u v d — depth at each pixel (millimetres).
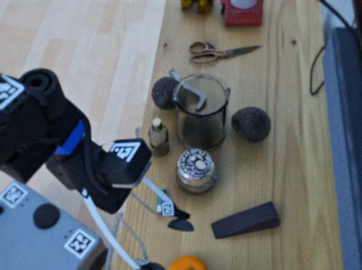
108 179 491
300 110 940
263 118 838
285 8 1129
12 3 1996
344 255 585
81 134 497
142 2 1969
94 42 1831
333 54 725
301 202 817
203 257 763
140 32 1857
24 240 1174
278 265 751
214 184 844
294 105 948
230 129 917
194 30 1094
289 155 876
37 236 1179
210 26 1100
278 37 1069
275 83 985
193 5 1148
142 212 816
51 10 1958
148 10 1936
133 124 1581
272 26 1092
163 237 787
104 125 1582
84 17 1924
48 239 1173
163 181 852
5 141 395
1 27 1905
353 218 560
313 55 1031
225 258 761
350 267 557
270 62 1023
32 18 1932
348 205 584
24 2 1997
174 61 1035
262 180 846
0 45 1840
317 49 1042
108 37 1846
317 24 1091
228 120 931
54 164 530
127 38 1838
